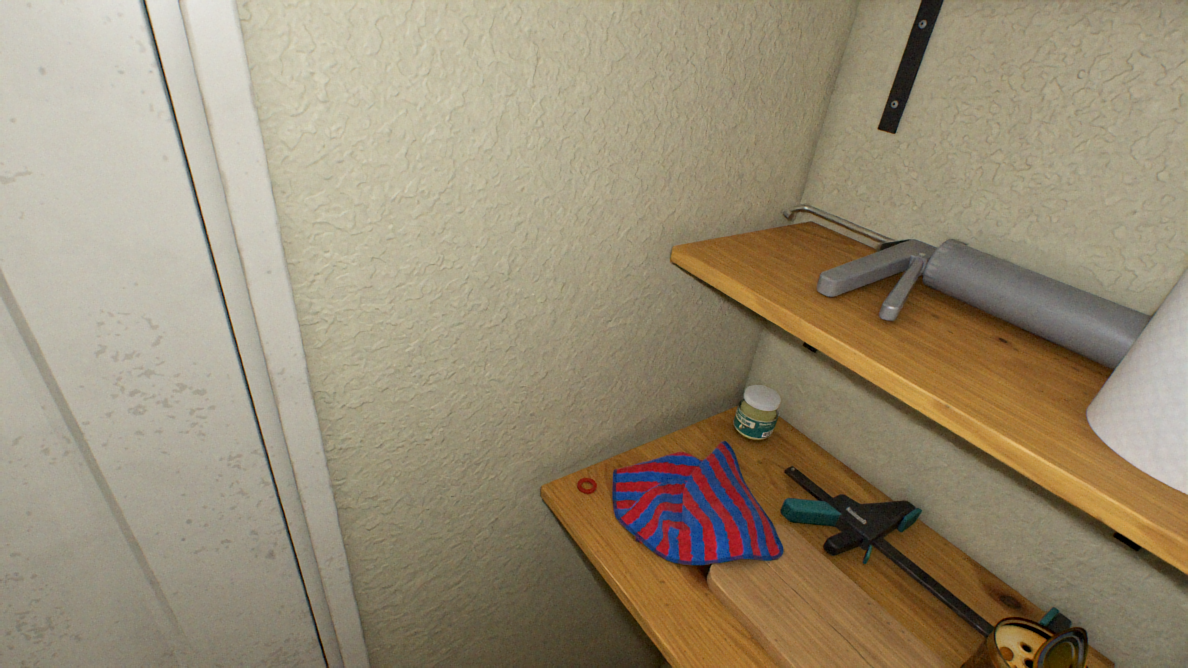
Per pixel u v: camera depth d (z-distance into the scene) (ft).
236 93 1.180
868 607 1.967
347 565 2.043
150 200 1.225
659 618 1.923
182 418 1.497
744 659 1.829
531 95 1.596
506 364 2.050
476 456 2.200
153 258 1.281
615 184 1.919
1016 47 1.771
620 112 1.787
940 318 1.816
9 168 1.074
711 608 1.974
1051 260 1.829
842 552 2.207
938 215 2.082
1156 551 1.125
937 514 2.356
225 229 1.335
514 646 3.118
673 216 2.148
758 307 1.835
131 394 1.397
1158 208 1.591
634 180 1.956
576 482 2.414
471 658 2.929
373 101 1.377
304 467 1.733
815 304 1.807
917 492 2.408
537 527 2.667
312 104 1.307
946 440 2.254
